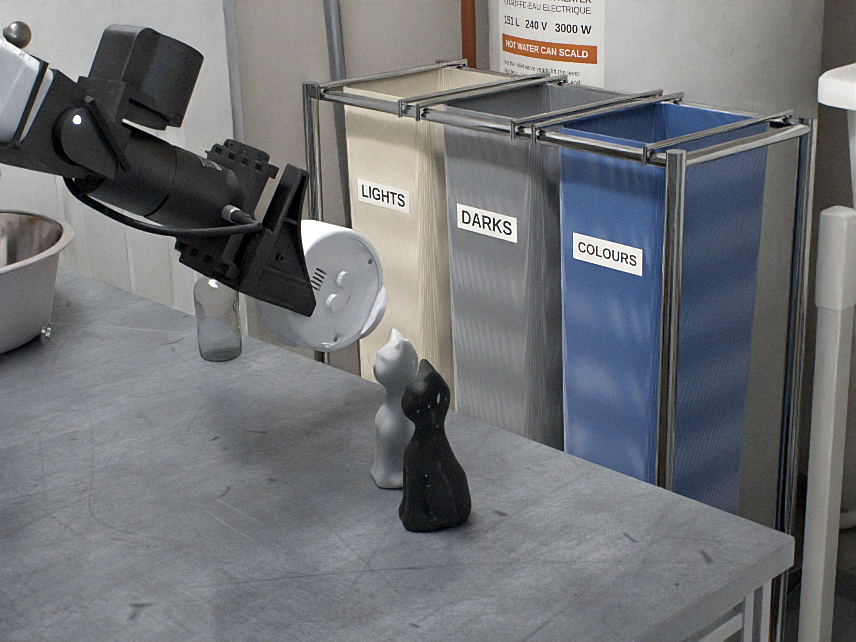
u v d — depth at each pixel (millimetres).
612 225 1648
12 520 1064
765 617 1020
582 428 1764
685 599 934
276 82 2147
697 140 1593
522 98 1904
